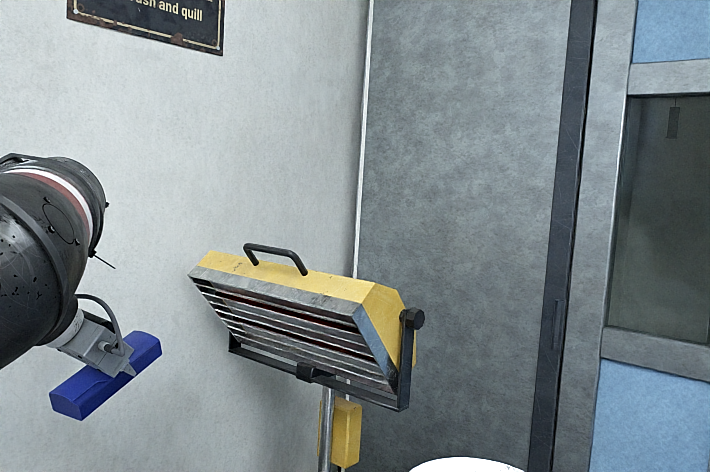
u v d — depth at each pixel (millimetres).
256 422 1423
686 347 1064
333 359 1025
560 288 1199
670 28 1071
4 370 969
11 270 299
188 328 1241
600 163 1145
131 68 1081
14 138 943
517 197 1261
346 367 1067
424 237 1411
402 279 1455
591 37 1147
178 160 1178
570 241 1184
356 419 1175
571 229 1182
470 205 1332
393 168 1459
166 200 1167
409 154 1429
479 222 1319
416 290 1431
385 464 1510
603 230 1146
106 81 1048
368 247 1517
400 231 1453
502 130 1277
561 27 1190
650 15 1091
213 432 1324
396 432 1484
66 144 1006
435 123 1380
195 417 1280
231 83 1258
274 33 1334
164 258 1178
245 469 1412
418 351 1434
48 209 341
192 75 1182
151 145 1129
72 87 1004
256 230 1357
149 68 1109
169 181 1168
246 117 1299
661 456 1108
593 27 1172
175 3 1133
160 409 1209
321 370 1106
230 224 1297
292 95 1398
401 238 1452
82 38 1008
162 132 1144
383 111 1472
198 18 1176
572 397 1196
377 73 1479
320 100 1473
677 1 1063
